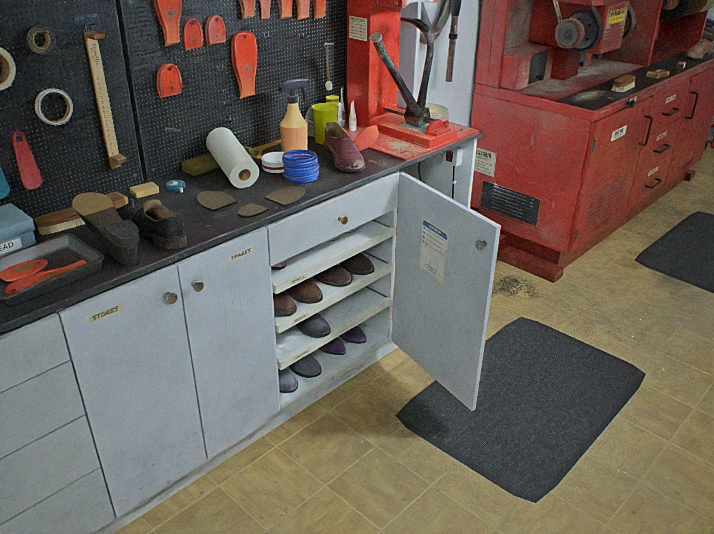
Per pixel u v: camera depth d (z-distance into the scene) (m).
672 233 3.589
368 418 2.340
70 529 1.699
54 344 1.469
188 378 1.813
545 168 2.984
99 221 1.580
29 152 1.703
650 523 1.952
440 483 2.087
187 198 1.904
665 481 2.092
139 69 1.851
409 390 2.470
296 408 2.341
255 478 2.098
